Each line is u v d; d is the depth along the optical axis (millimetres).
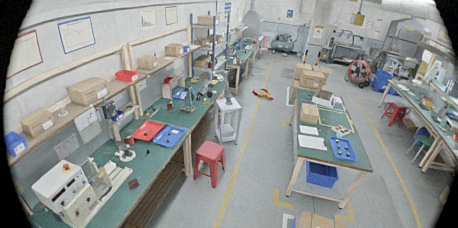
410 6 3458
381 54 7337
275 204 2378
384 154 3315
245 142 3330
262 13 8344
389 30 7252
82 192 1190
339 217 2257
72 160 1620
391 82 4437
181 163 2671
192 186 2507
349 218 2247
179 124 2340
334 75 6768
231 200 2382
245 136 3469
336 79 6431
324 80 4615
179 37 3033
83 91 1383
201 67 3639
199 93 2988
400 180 2795
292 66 7192
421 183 2740
